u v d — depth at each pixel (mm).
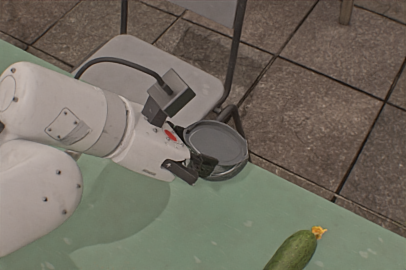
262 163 1793
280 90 1992
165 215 863
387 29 2185
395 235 819
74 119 525
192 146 718
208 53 2132
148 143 595
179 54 2135
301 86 2001
